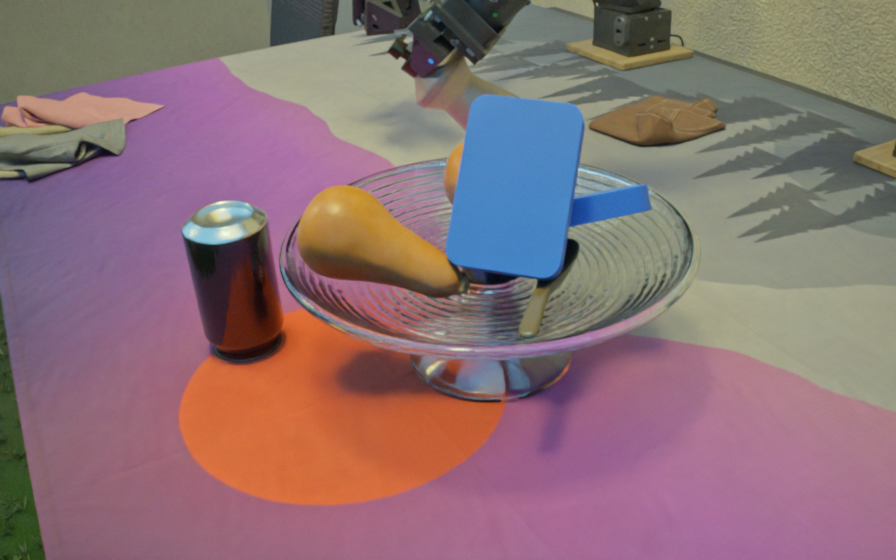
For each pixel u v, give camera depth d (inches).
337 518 20.56
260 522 20.50
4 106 51.86
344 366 26.08
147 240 34.12
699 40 56.70
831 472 21.01
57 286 31.13
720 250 31.42
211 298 25.11
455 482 21.51
